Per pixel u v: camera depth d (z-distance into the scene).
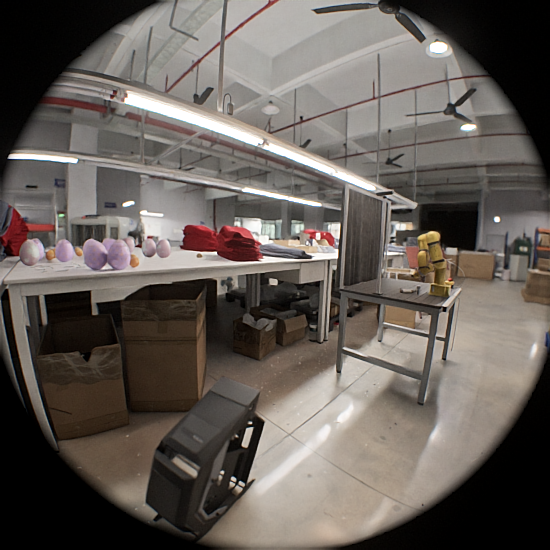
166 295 1.859
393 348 2.501
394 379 1.913
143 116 3.100
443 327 3.126
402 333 2.924
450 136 7.659
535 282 4.403
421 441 1.246
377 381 1.889
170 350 1.415
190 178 3.674
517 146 6.255
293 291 3.941
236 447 1.070
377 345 2.577
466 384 1.783
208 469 0.750
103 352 1.200
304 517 0.851
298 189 15.936
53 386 1.058
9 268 1.112
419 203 16.714
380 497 0.925
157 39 3.231
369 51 3.487
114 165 2.916
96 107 4.572
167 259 1.849
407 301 1.610
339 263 1.978
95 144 5.249
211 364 2.092
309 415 1.500
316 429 1.377
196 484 0.703
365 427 1.387
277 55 4.670
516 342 2.522
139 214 11.260
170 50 2.931
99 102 4.968
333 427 1.393
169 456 0.849
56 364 1.064
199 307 1.504
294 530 0.791
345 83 5.551
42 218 8.796
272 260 2.053
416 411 1.510
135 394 1.412
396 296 1.733
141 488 0.918
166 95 1.555
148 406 1.431
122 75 5.126
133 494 0.876
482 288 6.049
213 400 0.971
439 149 7.953
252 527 0.800
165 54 3.005
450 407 1.522
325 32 3.863
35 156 2.283
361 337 2.791
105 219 4.822
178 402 1.459
